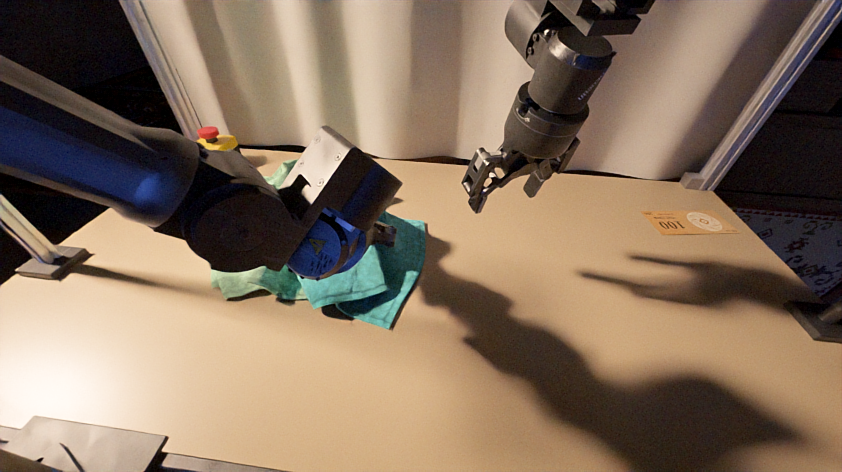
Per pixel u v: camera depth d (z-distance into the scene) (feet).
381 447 1.066
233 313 1.443
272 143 2.654
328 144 0.775
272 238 0.686
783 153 2.852
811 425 1.144
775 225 3.331
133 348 1.307
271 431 1.094
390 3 1.885
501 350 1.337
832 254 3.477
